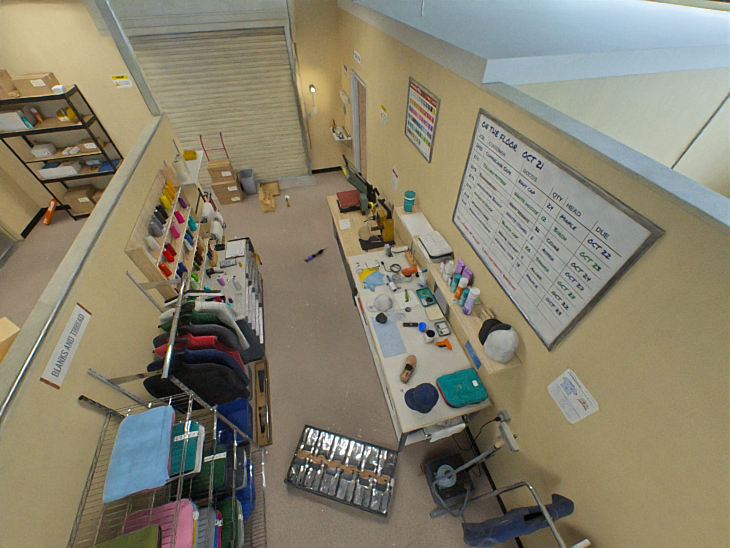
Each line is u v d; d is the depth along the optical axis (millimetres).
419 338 2727
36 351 1298
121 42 2719
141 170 2518
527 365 1849
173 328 1893
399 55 2760
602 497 1471
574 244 1333
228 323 2416
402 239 3820
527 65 1717
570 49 1811
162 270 2405
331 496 2538
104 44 4248
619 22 2538
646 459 1208
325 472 2675
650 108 2171
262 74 4959
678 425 1064
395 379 2468
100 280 1777
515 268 1763
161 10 3865
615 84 1953
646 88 2036
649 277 1062
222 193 5591
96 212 2003
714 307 898
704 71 2055
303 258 4751
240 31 4494
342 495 2559
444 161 2347
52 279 1589
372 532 2497
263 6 4095
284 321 3943
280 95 5250
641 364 1153
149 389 1909
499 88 1659
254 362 3550
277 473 2788
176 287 2680
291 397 3268
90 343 1605
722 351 900
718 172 2976
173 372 1837
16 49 4048
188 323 2037
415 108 2643
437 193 2582
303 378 3413
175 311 1985
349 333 3811
